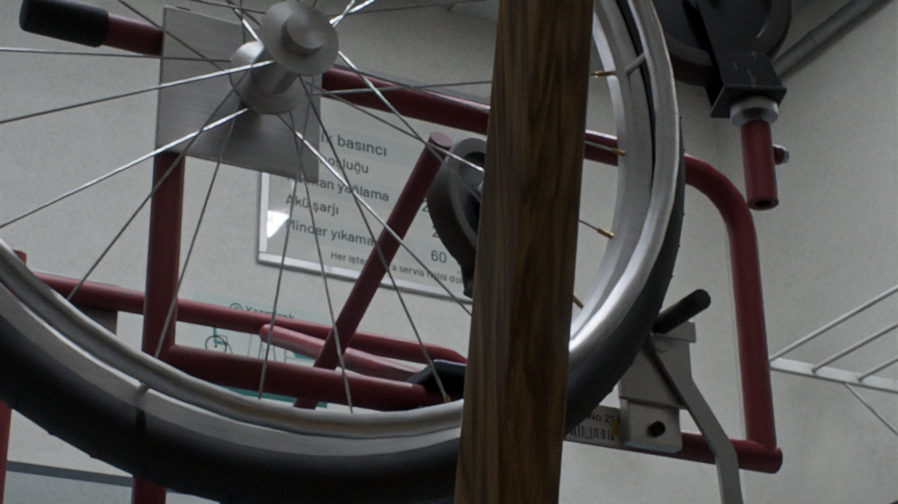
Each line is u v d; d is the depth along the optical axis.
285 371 1.157
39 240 3.607
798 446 4.036
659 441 1.255
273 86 1.181
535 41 0.871
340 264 3.901
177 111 1.188
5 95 3.698
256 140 1.208
